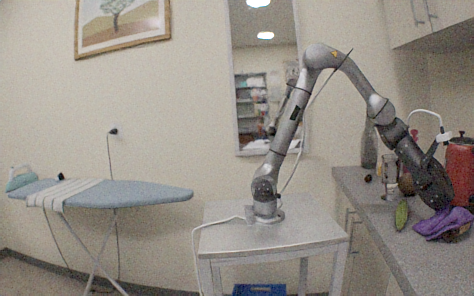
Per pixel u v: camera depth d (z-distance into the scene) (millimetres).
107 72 1483
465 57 804
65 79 1544
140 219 1595
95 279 1774
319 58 636
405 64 1196
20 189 1310
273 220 713
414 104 1220
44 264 1884
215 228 718
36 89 1603
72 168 1634
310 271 1465
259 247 599
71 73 1529
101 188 1315
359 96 1274
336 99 1298
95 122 1547
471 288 307
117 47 1425
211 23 1342
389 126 646
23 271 1795
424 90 1195
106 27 1428
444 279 369
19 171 1756
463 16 463
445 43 761
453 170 611
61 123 1598
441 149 1112
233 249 601
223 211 833
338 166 1348
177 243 1577
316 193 1389
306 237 620
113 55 1461
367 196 889
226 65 1365
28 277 1723
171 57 1406
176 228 1560
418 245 519
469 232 489
